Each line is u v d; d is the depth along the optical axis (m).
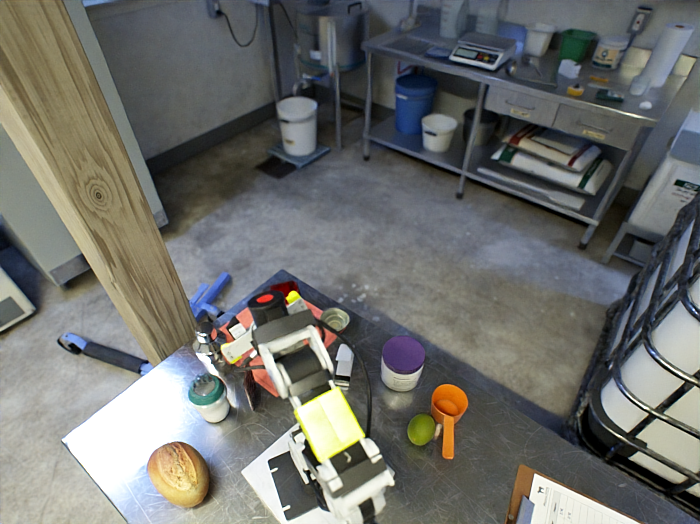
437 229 2.875
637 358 1.436
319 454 0.560
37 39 0.670
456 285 2.513
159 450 0.874
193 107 3.317
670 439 1.450
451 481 0.894
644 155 2.808
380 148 3.628
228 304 2.403
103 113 0.793
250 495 0.874
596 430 1.671
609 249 2.576
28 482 1.734
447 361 2.145
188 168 3.397
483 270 2.602
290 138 3.328
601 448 1.739
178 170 3.376
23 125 0.710
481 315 2.355
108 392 2.014
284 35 3.696
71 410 1.950
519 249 2.737
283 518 0.831
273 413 1.000
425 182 3.270
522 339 2.241
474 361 2.145
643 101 2.217
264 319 0.634
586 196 2.744
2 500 1.689
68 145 0.770
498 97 2.489
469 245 2.762
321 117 4.031
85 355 2.159
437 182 3.271
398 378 0.996
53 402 1.978
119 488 0.882
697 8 2.284
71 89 0.735
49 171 0.778
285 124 3.256
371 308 2.387
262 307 0.625
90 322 2.307
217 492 0.877
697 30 2.329
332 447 0.566
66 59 0.710
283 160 3.430
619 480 0.898
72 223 0.909
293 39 3.795
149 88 2.981
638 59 2.529
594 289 2.494
